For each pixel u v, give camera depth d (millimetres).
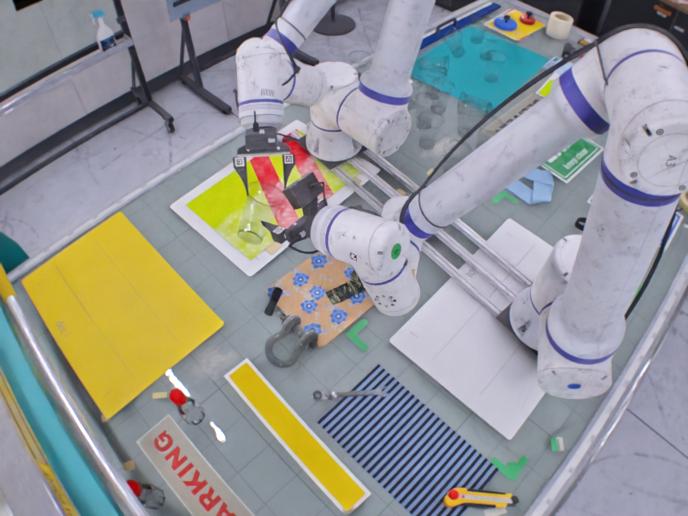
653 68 487
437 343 1244
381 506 1020
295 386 1193
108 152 3048
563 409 1144
